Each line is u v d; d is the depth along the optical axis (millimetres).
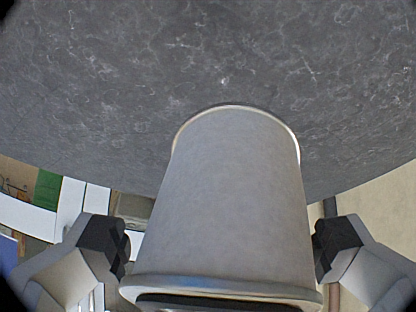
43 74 228
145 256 50
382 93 263
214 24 196
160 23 192
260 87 275
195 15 187
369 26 173
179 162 76
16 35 158
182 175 68
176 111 318
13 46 171
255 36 208
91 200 771
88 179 575
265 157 70
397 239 979
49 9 148
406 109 286
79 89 265
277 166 69
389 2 136
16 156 457
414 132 348
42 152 432
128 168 496
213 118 88
